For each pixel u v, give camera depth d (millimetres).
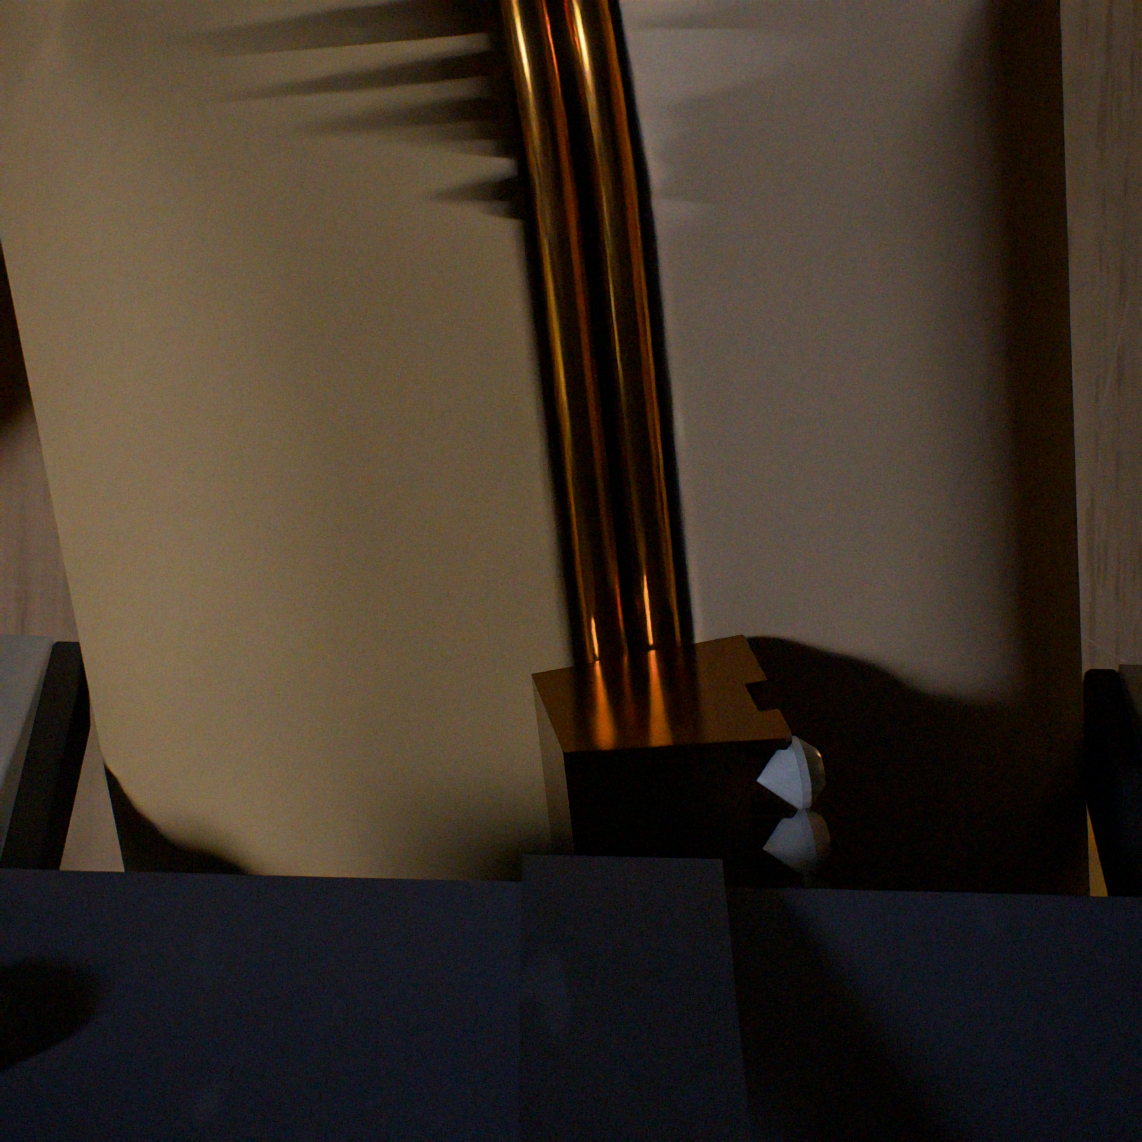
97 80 157
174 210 159
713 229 163
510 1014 136
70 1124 129
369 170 159
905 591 175
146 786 178
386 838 175
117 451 167
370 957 139
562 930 138
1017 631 180
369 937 140
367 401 164
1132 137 570
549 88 159
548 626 171
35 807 180
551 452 167
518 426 166
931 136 164
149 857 182
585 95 159
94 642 177
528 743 174
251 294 160
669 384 167
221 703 172
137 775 179
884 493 172
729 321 166
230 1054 133
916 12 162
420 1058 133
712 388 167
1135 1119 132
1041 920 143
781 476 170
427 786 174
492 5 159
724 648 172
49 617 501
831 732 178
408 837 175
